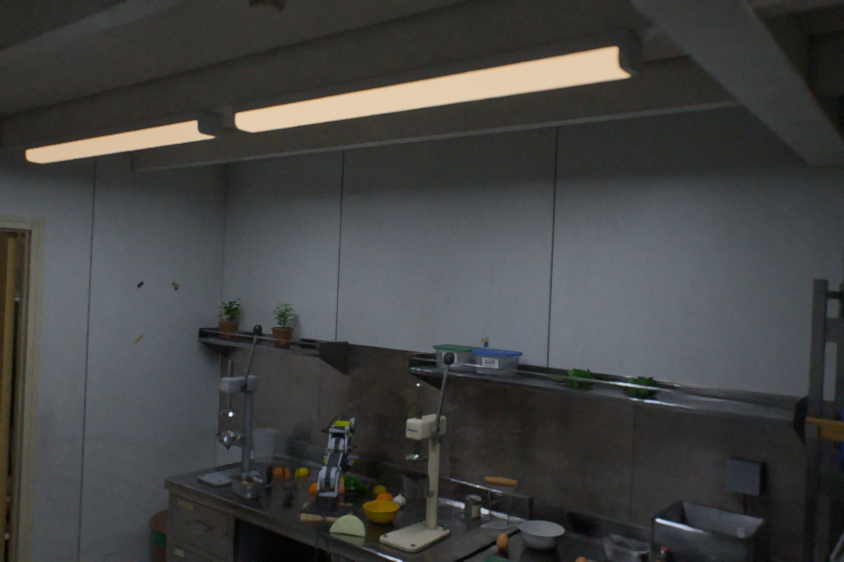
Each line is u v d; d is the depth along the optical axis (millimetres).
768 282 2289
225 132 3098
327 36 1861
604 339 2623
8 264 3214
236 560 2935
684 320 2449
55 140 2738
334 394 3455
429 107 2417
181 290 3811
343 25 1785
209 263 3946
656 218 2517
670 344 2476
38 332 3224
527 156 2840
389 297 3261
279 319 3538
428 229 3134
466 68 1573
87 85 2479
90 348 3424
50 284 3264
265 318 3783
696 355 2421
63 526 3349
